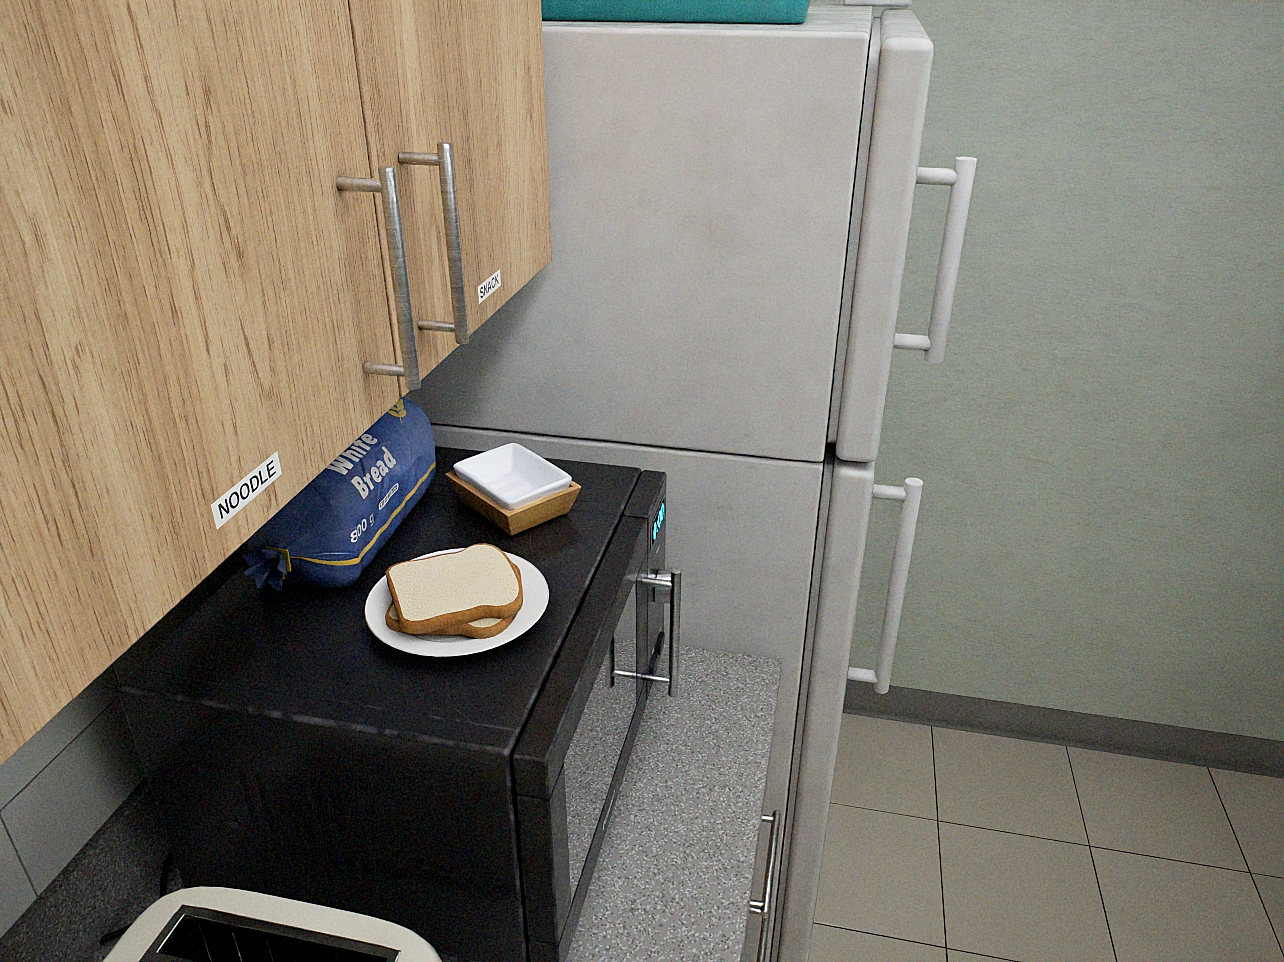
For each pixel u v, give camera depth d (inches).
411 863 32.89
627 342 45.02
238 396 21.11
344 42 23.82
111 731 35.86
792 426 45.25
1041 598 88.05
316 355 24.10
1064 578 86.57
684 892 38.15
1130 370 76.56
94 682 34.73
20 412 15.48
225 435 20.81
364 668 32.71
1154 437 78.71
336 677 32.29
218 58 19.27
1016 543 85.95
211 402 20.22
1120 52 66.43
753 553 49.09
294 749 31.35
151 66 17.50
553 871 31.54
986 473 83.37
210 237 19.62
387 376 28.05
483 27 32.23
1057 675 91.62
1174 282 72.74
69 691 17.16
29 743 32.08
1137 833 85.18
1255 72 65.30
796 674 52.21
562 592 36.67
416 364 26.25
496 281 35.94
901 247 40.34
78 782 34.48
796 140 39.15
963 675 93.95
